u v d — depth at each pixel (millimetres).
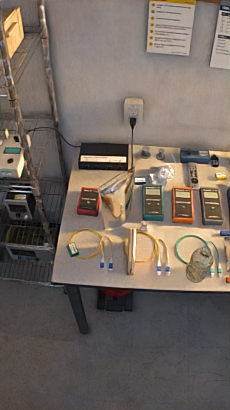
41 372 1579
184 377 1560
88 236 1195
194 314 1772
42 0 946
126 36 1068
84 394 1514
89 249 1164
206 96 1234
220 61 1087
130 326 1740
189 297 1834
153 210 1222
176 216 1206
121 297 1842
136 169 1383
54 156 1567
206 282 1084
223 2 908
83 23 1037
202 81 1183
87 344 1679
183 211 1219
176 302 1818
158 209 1225
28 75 1218
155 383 1547
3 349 1646
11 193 1440
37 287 1875
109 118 1367
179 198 1254
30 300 1825
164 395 1506
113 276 1103
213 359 1611
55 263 1131
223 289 1066
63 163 1559
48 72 1171
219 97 1230
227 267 1112
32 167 1051
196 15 975
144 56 1126
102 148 1389
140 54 1121
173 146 1460
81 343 1682
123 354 1646
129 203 1188
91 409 1465
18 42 937
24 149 981
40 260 1816
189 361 1612
